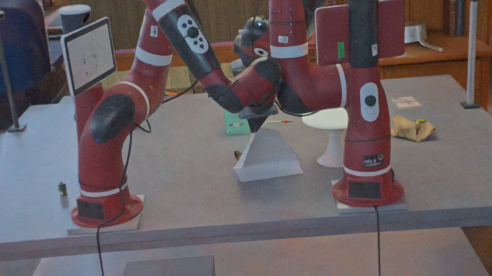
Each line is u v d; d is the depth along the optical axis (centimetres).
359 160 205.8
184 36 186.3
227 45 383.3
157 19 188.5
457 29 368.3
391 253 308.2
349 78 205.3
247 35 230.9
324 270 299.2
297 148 257.0
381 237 321.5
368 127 203.1
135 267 275.9
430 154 243.2
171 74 386.6
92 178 205.2
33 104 372.4
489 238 359.8
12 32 364.8
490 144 247.5
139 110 202.8
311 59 344.2
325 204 213.7
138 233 207.1
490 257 343.4
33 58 369.6
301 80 202.9
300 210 211.2
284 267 303.6
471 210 206.1
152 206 221.4
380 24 201.1
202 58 187.0
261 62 194.0
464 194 213.6
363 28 195.0
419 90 308.7
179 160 254.8
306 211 210.4
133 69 214.4
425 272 292.8
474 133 258.0
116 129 199.0
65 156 266.9
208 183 234.3
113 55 211.6
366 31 195.2
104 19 206.1
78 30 192.7
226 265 308.7
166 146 268.7
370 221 206.9
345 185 212.3
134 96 202.1
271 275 298.6
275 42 201.4
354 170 207.6
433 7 377.2
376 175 206.9
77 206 210.6
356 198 209.1
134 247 209.7
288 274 298.3
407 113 282.8
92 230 207.9
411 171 231.4
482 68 344.3
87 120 202.2
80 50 193.9
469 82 280.5
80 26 195.5
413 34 354.9
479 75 345.4
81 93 200.1
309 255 311.3
